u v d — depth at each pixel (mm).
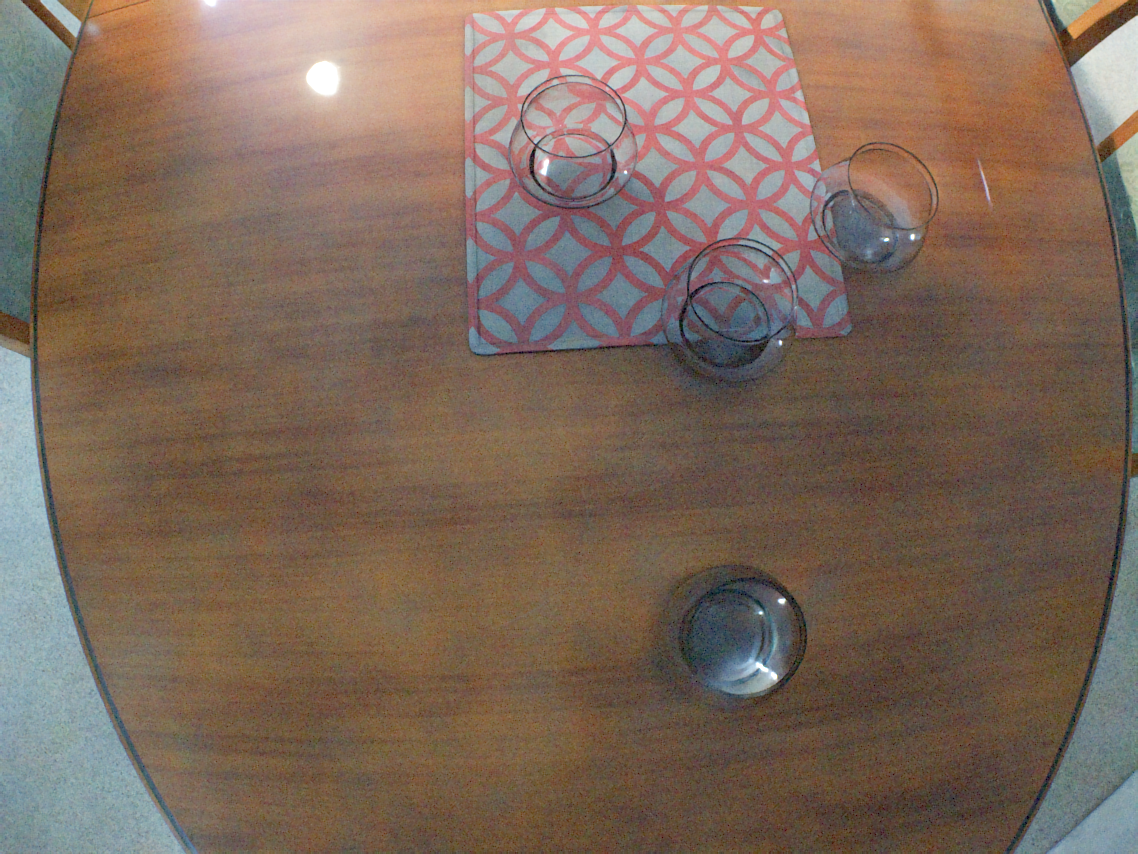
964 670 576
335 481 603
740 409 617
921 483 606
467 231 642
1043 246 652
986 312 637
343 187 653
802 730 568
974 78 690
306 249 641
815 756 564
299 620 581
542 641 581
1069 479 608
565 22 689
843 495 604
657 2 698
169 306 631
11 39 672
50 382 617
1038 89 692
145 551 589
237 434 609
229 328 627
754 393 620
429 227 646
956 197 660
